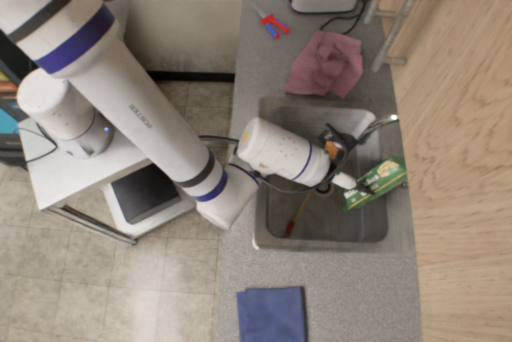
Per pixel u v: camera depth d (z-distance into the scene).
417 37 0.379
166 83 2.199
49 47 0.358
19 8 0.316
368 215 1.061
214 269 1.755
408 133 0.403
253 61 1.137
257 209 0.939
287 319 0.830
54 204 0.990
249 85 1.100
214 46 1.873
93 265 1.762
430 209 0.342
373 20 1.213
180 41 1.843
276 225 1.097
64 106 0.816
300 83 1.087
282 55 1.147
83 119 0.908
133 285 1.725
